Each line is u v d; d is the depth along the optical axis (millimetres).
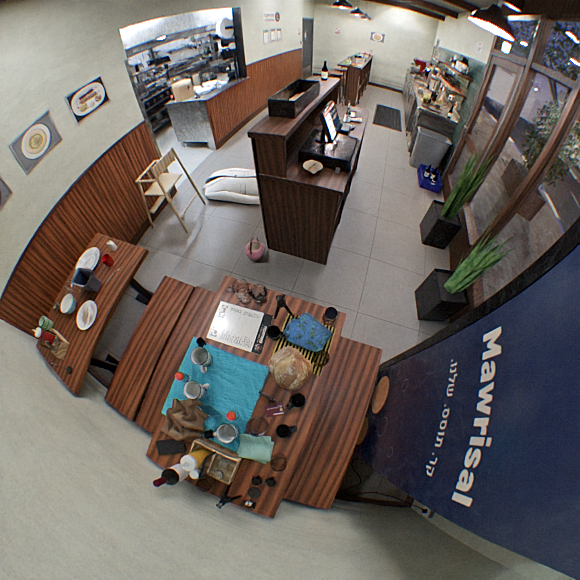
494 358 467
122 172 1817
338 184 1448
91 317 1180
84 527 203
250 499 720
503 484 229
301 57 4283
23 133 601
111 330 1916
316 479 1062
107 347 1835
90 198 1566
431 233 2173
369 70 4781
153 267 2238
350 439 1168
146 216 2401
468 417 476
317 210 1648
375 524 861
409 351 1120
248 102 3370
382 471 806
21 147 651
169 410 953
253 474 853
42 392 694
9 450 198
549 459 155
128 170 1881
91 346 1102
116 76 1125
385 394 1222
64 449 471
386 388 1246
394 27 3218
